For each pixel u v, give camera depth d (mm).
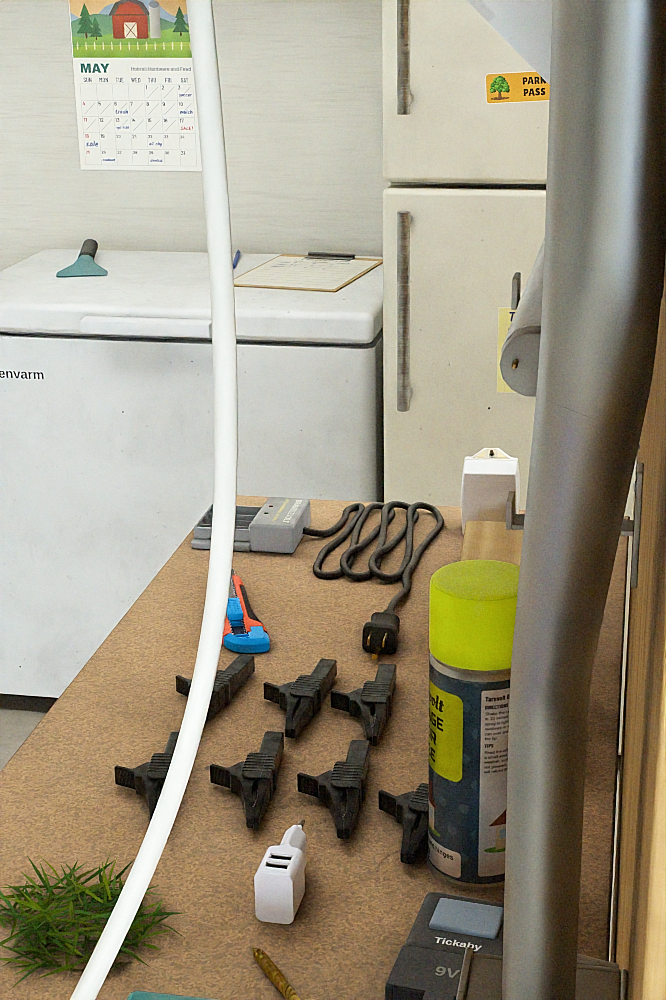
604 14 215
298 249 3392
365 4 3190
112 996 878
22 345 2868
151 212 3427
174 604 1400
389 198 2593
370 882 981
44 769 1122
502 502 1528
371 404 2790
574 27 218
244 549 1518
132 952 890
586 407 241
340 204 3341
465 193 2568
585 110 221
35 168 3444
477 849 961
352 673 1262
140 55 3311
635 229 225
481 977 415
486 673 920
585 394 239
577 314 232
